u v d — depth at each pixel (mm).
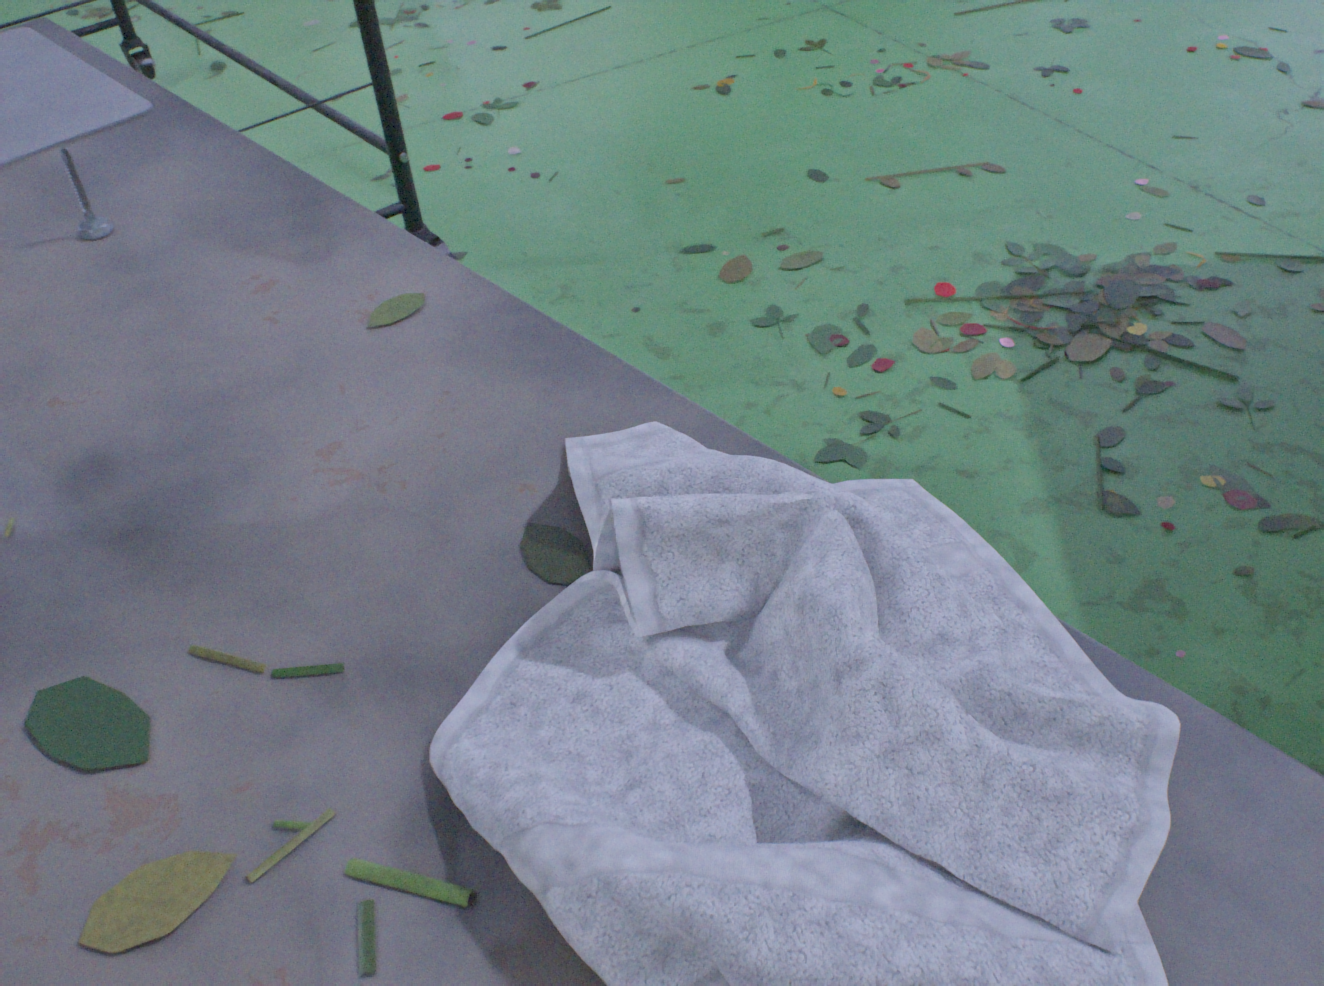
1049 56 2517
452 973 456
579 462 617
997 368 1748
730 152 2317
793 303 1919
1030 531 1504
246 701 563
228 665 580
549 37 2814
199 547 644
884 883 432
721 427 683
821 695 493
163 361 779
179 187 961
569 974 452
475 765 501
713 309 1925
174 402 744
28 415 747
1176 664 1335
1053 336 1792
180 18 2452
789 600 513
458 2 3032
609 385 721
